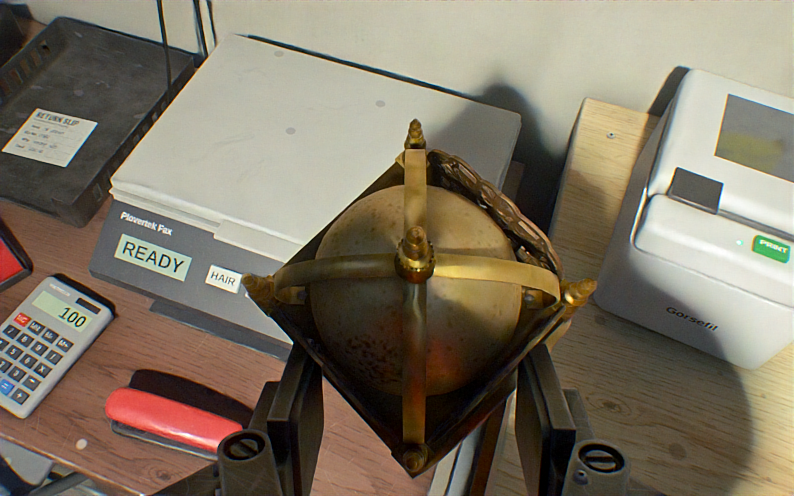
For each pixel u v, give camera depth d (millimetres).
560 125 904
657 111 833
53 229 861
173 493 142
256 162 721
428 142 749
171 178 702
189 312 745
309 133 750
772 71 740
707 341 602
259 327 679
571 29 789
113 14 1060
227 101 777
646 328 637
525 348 168
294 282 172
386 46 909
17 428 703
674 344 628
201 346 768
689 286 561
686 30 739
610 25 768
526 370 171
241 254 693
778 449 570
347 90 797
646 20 747
